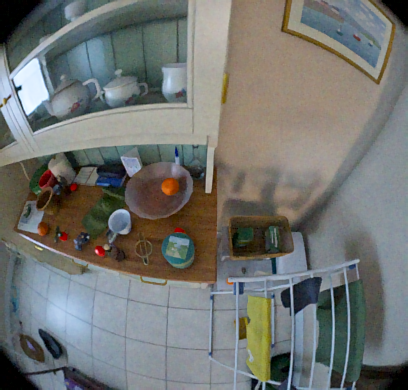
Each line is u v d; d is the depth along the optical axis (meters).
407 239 0.286
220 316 1.056
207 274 0.454
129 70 0.342
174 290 1.156
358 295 0.339
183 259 0.395
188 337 0.938
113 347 0.775
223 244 0.902
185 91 0.279
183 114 0.244
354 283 0.377
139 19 0.182
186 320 1.022
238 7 0.211
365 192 0.588
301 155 0.650
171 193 0.560
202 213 0.570
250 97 0.460
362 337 0.229
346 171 0.697
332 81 0.347
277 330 0.971
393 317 0.215
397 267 0.308
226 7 0.100
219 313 1.070
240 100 0.473
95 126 0.245
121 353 0.758
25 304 0.650
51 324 0.684
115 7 0.077
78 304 0.923
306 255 1.121
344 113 0.434
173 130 0.270
